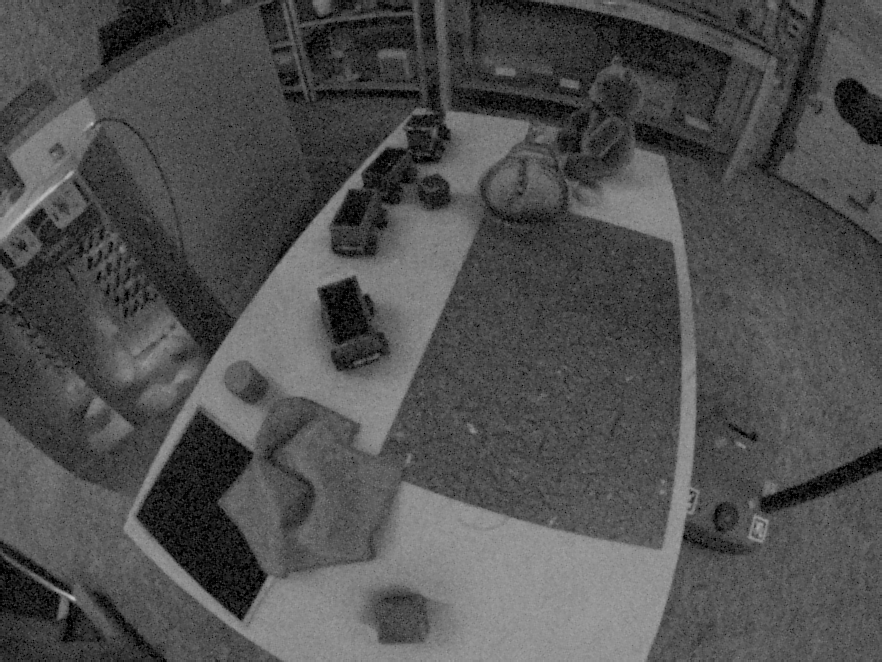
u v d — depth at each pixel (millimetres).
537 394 372
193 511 309
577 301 437
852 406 724
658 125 1474
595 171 565
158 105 612
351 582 275
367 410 377
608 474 315
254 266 1170
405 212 557
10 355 383
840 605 313
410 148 608
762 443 630
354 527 292
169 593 640
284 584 272
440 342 417
